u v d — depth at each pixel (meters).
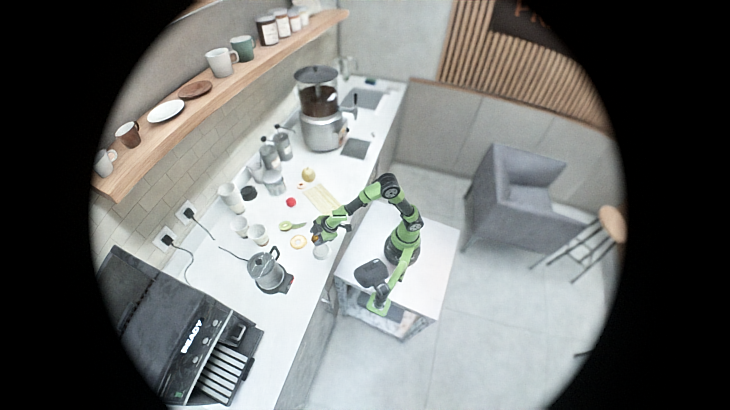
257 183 1.280
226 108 1.006
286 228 1.076
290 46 0.982
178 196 0.889
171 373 0.461
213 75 0.798
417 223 0.904
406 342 1.650
